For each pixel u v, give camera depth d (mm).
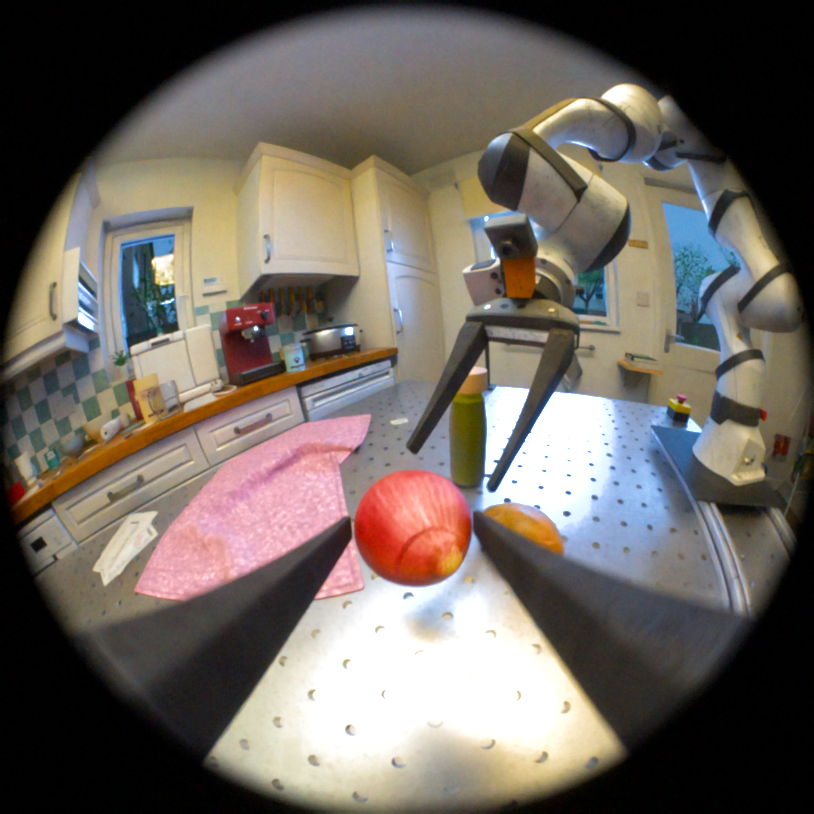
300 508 347
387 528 95
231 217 727
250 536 277
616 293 888
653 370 722
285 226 728
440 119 580
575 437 452
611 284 893
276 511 338
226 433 572
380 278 1100
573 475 338
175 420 418
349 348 1077
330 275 1106
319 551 68
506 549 64
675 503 185
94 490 187
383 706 83
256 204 595
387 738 51
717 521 93
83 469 159
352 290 1242
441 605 185
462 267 1375
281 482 422
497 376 1544
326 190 816
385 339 1236
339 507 348
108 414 370
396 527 93
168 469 409
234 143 409
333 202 878
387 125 625
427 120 593
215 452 542
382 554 91
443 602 188
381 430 631
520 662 106
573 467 358
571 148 527
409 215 1122
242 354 733
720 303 111
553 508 283
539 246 169
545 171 107
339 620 171
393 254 1077
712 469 157
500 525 81
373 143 782
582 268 177
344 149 795
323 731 51
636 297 780
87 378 311
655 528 173
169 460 413
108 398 425
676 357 750
